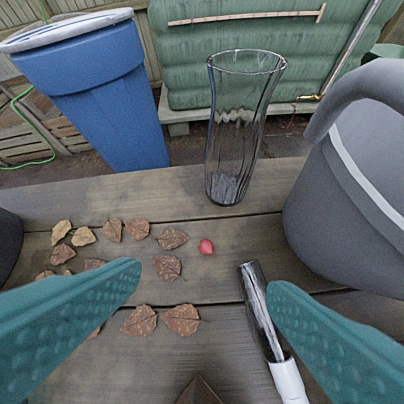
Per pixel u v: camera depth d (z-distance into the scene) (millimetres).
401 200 196
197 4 784
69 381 164
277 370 138
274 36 928
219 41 946
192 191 292
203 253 220
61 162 1589
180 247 241
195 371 164
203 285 211
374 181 217
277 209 260
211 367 165
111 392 158
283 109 1328
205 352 173
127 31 539
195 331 180
